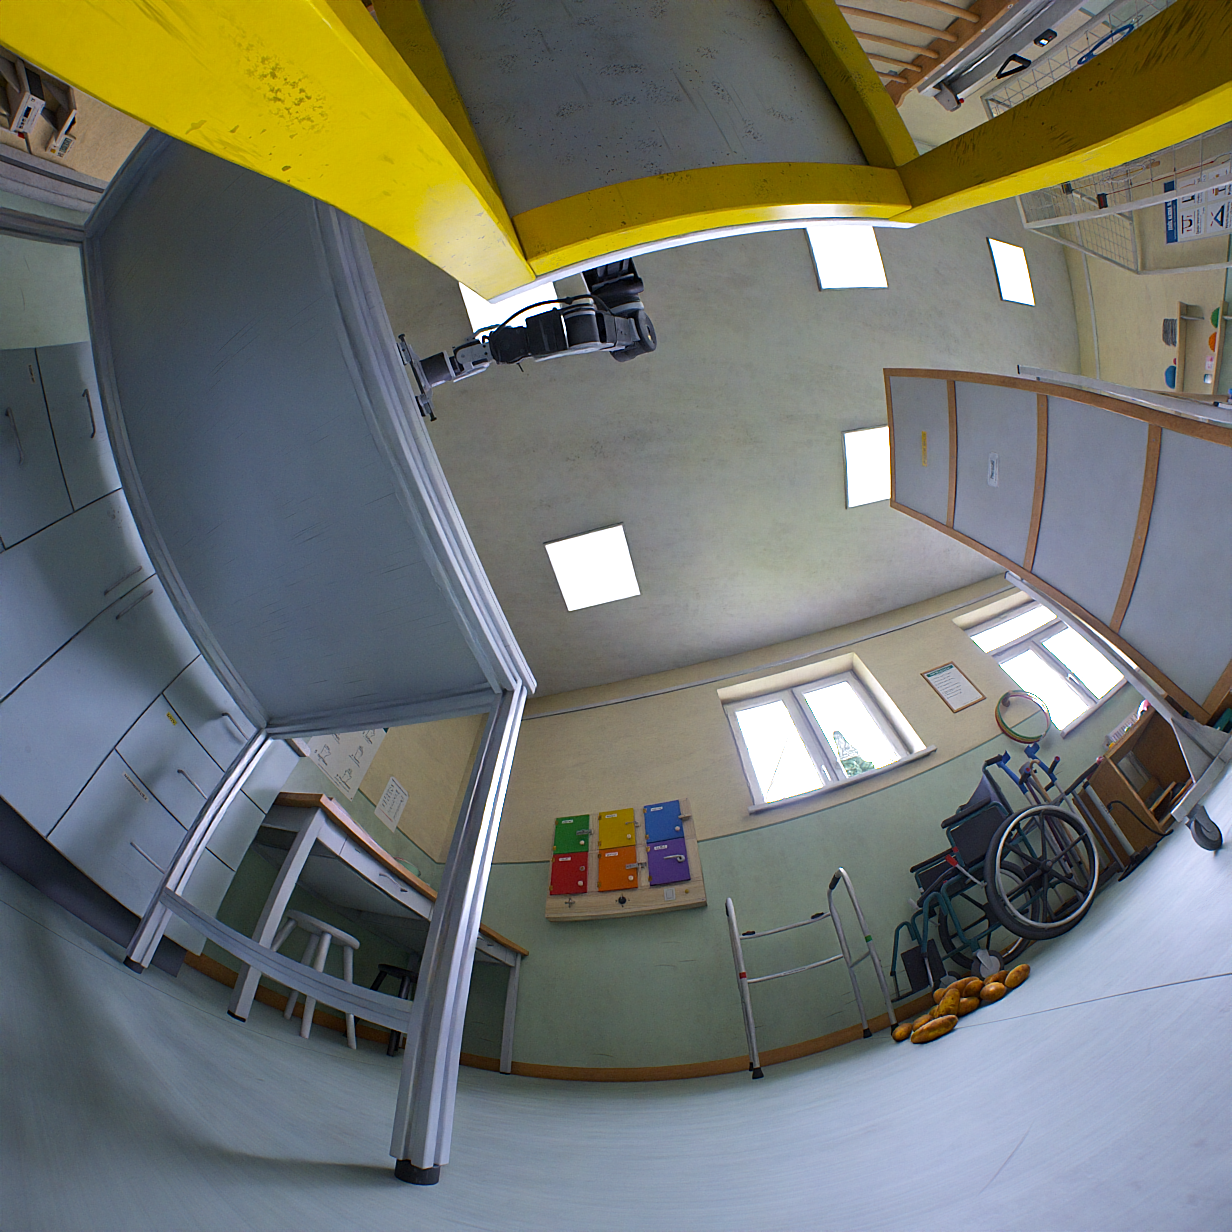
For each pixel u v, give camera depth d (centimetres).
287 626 70.5
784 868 172.0
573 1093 63.1
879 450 251.4
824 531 285.2
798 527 284.0
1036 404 69.3
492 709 68.3
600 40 10.1
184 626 66.1
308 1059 28.6
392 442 50.9
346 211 6.6
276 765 93.0
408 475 53.2
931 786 175.7
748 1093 43.7
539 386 239.0
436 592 66.9
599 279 66.9
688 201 15.2
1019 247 146.7
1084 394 49.2
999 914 66.5
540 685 351.6
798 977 119.1
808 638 325.5
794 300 209.4
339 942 90.8
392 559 63.9
